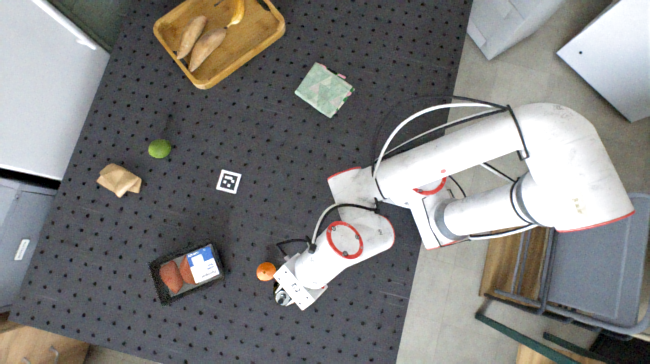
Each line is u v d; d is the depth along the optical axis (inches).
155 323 43.65
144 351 43.11
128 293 44.22
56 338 58.71
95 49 53.13
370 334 43.58
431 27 50.42
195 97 48.50
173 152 47.21
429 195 37.81
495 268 71.95
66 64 48.87
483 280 71.55
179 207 46.01
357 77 49.11
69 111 51.55
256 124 47.98
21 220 48.63
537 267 72.03
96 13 54.78
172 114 48.08
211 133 47.67
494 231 73.18
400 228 45.73
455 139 25.78
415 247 45.34
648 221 42.80
